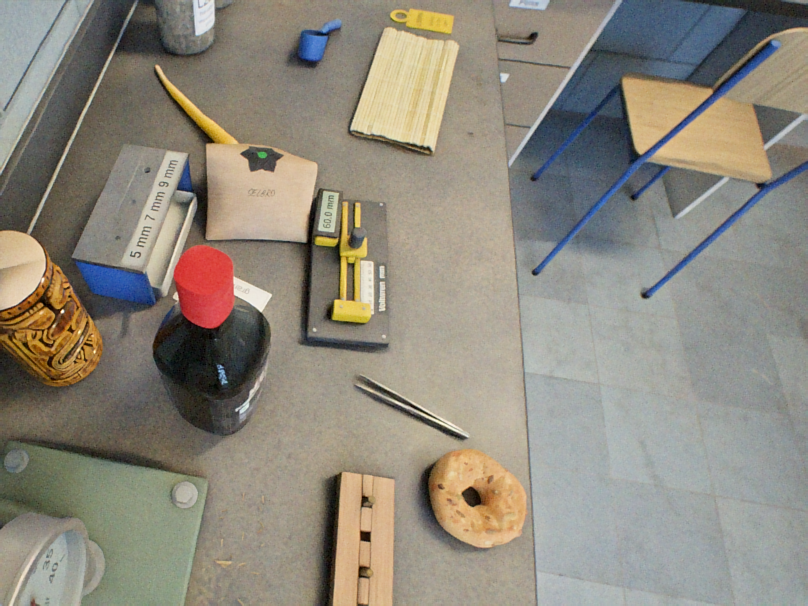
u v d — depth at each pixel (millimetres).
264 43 703
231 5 746
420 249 540
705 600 1159
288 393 474
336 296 500
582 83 1770
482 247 539
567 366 1430
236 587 404
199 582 407
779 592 1158
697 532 1225
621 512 1254
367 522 403
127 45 712
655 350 1442
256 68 679
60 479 429
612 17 1547
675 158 1167
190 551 401
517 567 402
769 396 1369
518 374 474
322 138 617
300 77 668
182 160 513
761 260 1566
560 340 1467
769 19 1355
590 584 1186
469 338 492
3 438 465
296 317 509
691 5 1462
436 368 480
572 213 1668
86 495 422
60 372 454
